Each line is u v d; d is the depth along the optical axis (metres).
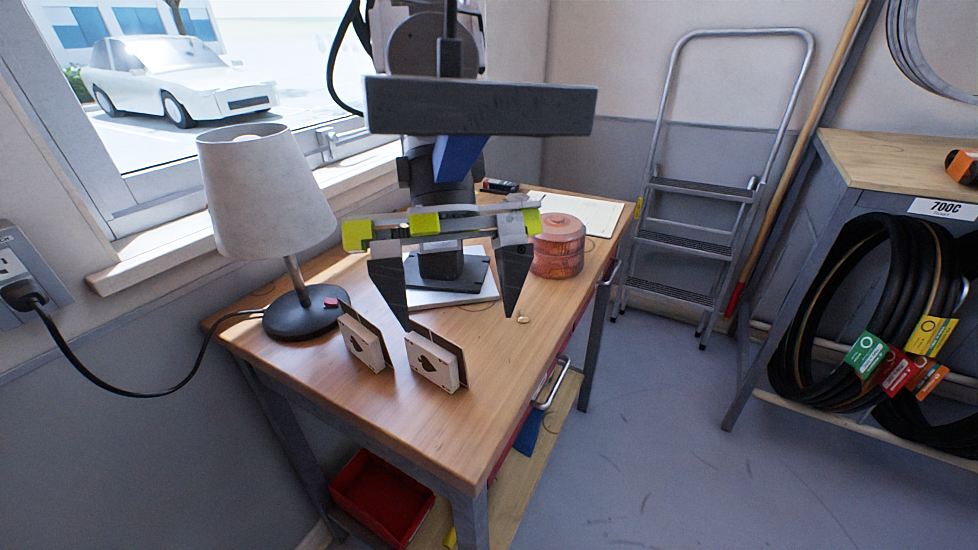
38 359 0.520
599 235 0.912
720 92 1.455
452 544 0.935
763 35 1.319
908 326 0.967
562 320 0.662
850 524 1.174
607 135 1.737
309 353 0.613
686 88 1.503
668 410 1.533
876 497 1.237
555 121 0.206
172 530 0.749
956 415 1.477
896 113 1.250
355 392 0.545
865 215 1.253
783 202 1.513
